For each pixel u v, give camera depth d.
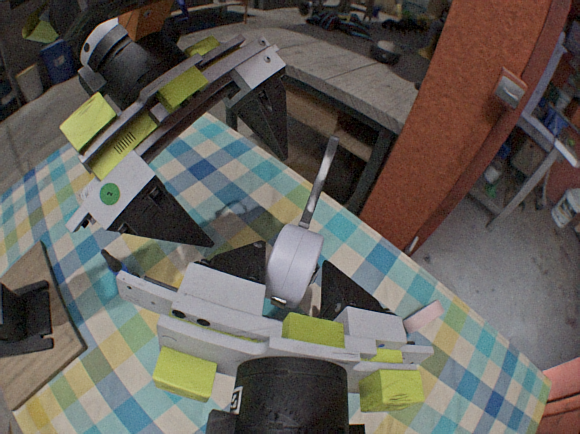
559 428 0.247
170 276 0.397
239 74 0.164
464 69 0.316
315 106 0.741
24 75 1.702
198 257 0.424
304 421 0.079
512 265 1.356
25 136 1.606
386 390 0.103
